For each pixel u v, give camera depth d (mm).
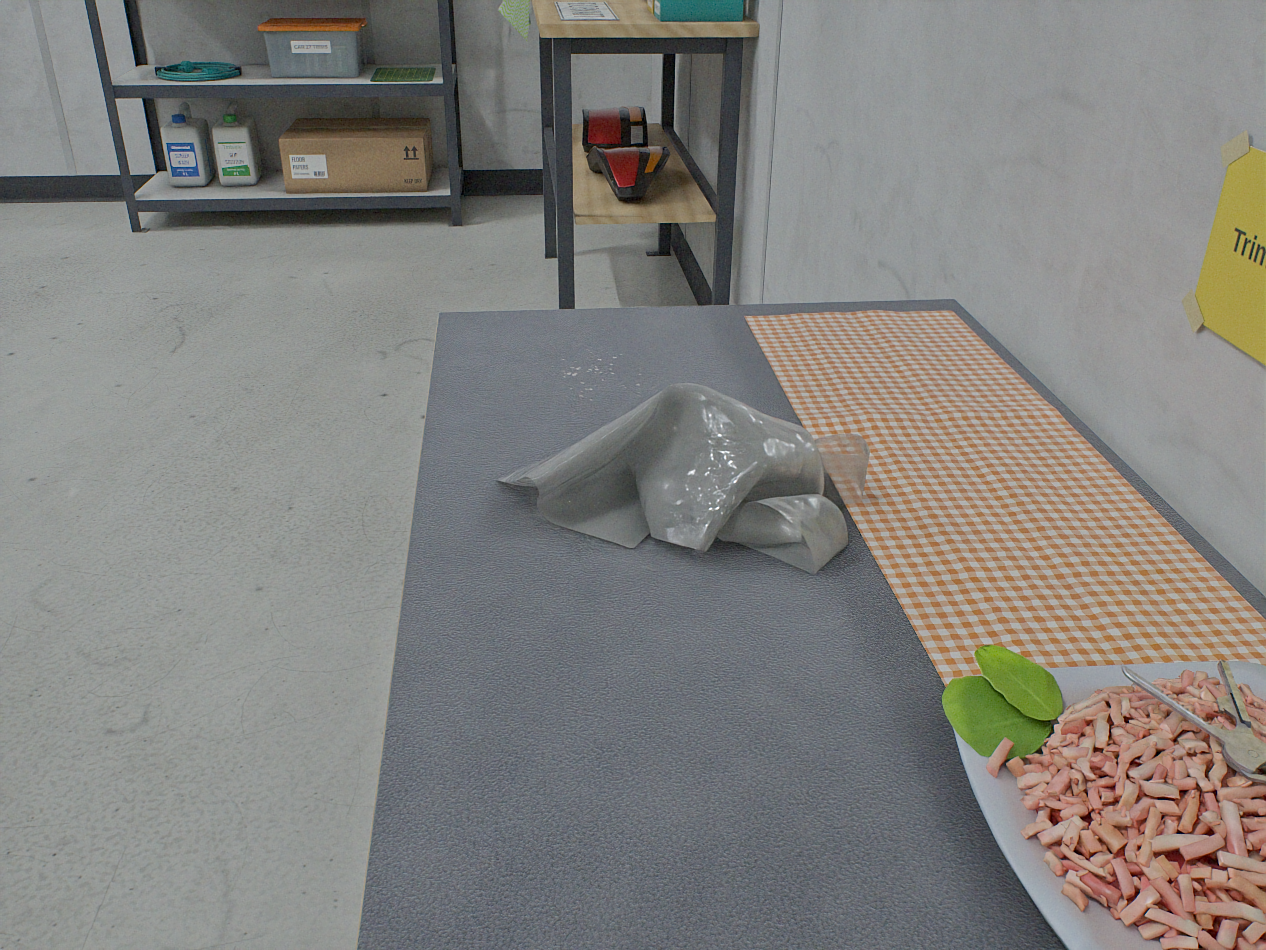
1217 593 810
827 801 627
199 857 1560
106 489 2463
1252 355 888
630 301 3561
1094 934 532
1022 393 1115
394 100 4459
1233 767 572
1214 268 932
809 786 637
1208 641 760
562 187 2727
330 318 3396
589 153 3150
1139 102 1040
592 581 816
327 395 2909
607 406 1079
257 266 3820
